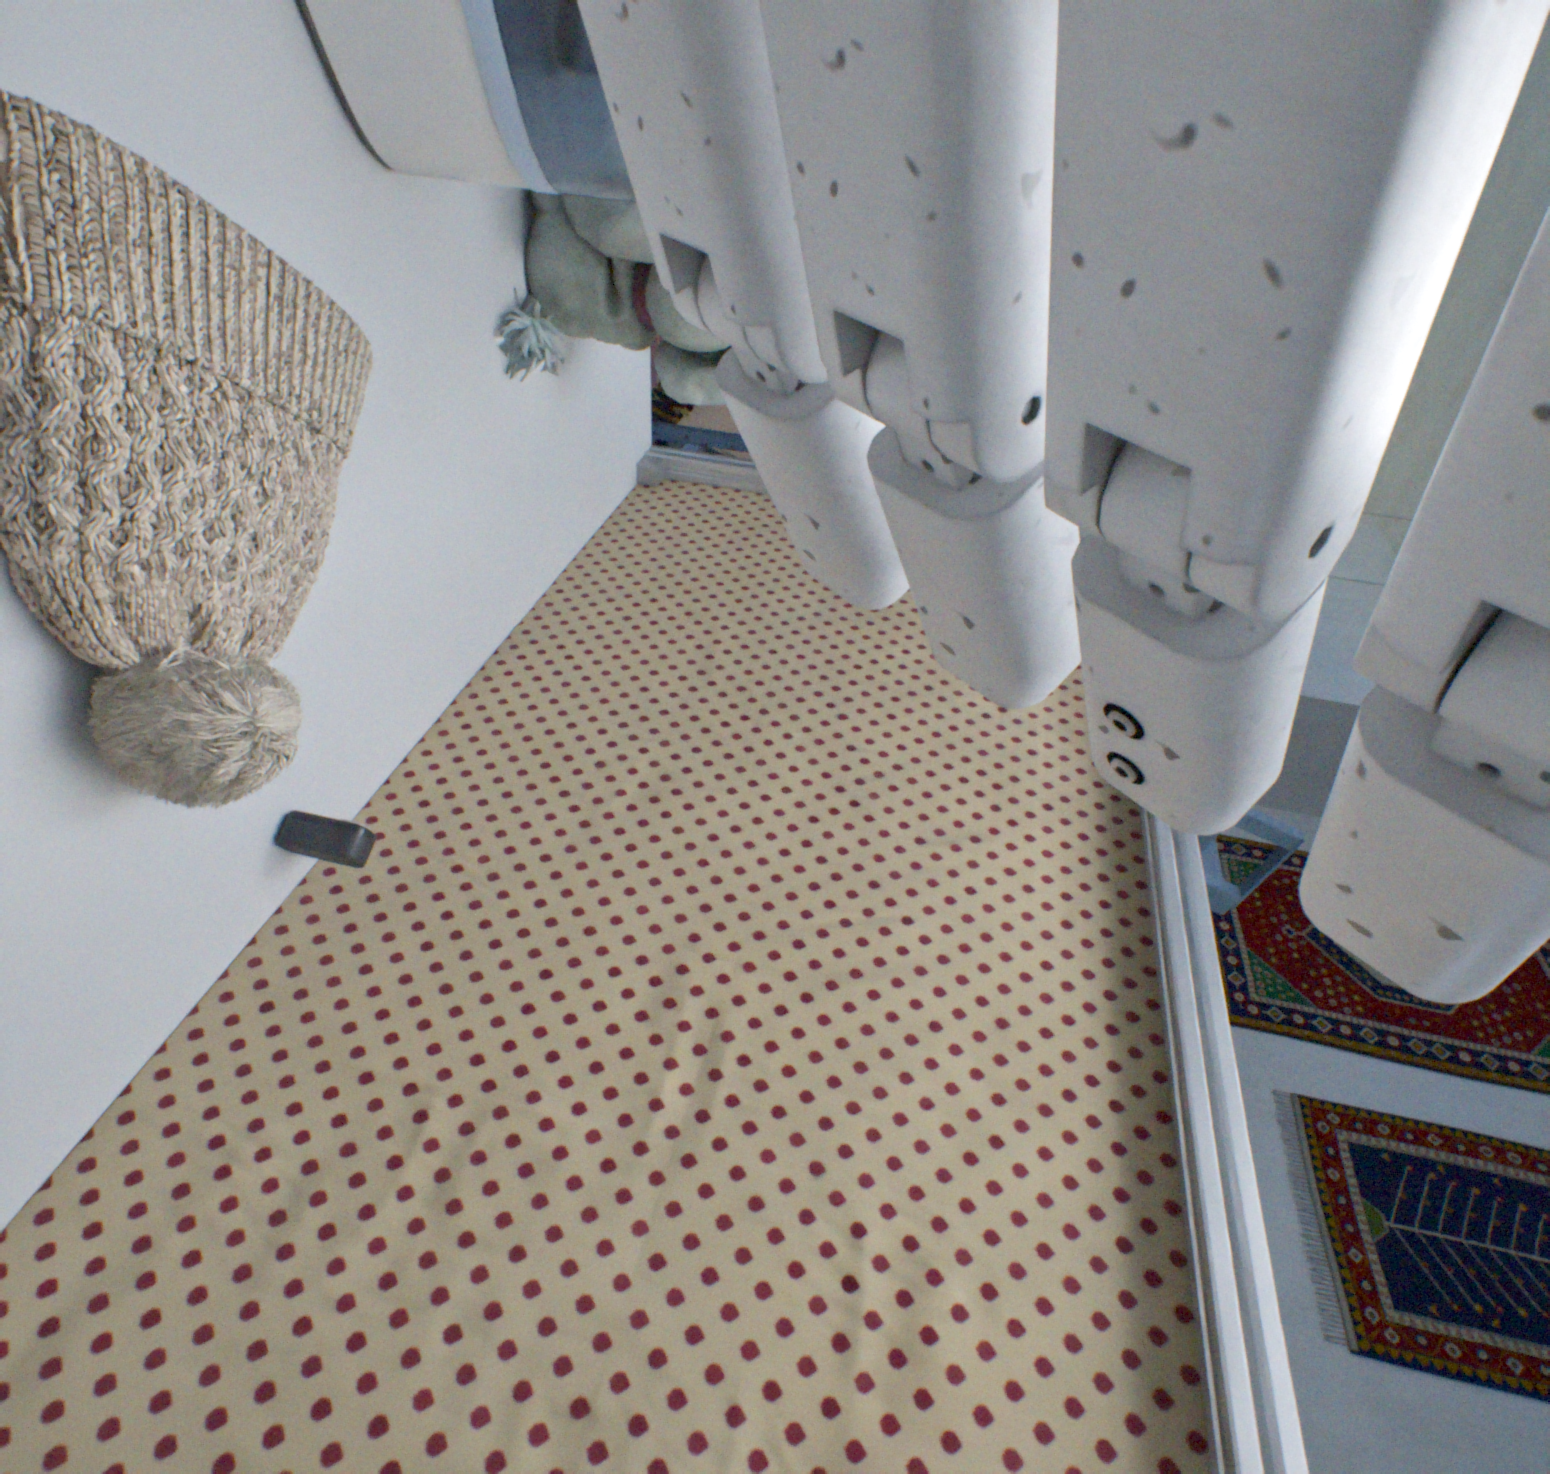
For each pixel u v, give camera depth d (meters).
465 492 0.784
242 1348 0.441
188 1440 0.414
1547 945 3.442
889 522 0.079
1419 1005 3.186
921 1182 0.523
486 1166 0.515
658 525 1.116
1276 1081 2.931
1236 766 0.070
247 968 0.604
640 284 0.793
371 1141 0.521
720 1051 0.579
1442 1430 2.220
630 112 0.066
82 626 0.415
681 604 0.981
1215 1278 0.464
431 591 0.761
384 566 0.690
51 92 0.393
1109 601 0.062
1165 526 0.053
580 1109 0.544
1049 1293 0.482
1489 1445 2.203
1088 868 0.720
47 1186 0.493
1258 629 0.058
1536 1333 2.392
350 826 0.620
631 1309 0.464
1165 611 0.061
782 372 0.080
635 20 0.059
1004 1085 0.572
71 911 0.478
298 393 0.498
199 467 0.430
